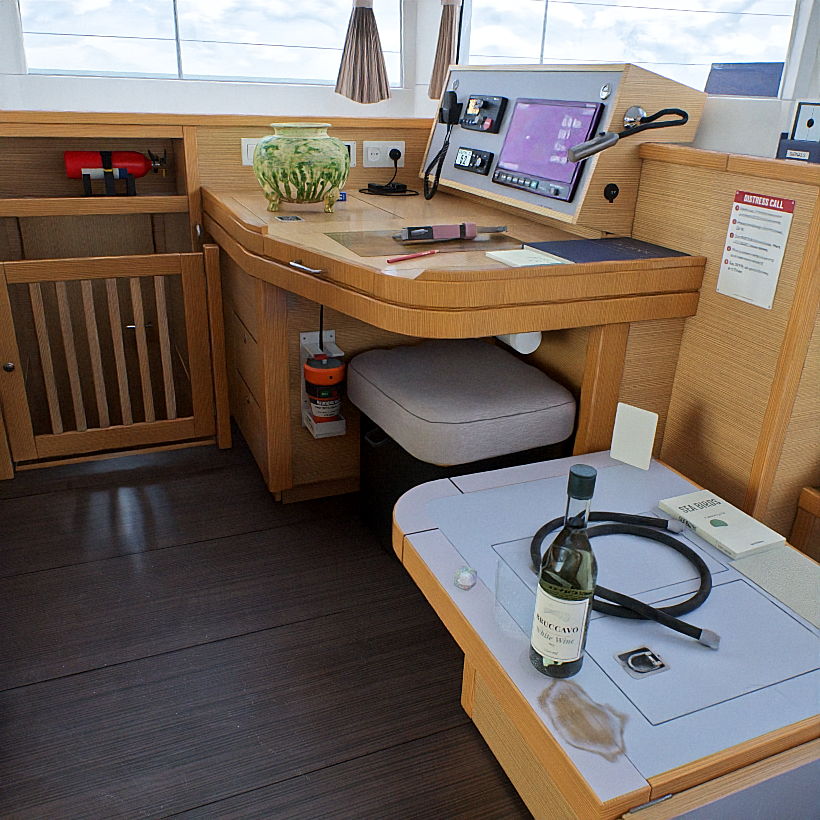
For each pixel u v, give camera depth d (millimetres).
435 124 2488
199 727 1417
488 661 1069
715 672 1044
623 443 1612
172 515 2093
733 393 1611
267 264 1797
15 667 1542
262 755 1364
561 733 935
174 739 1390
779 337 1485
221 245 2175
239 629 1672
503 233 1911
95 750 1361
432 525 1365
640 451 1589
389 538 1929
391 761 1362
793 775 936
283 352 1928
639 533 1349
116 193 2571
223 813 1254
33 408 3125
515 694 1004
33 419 3063
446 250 1684
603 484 1530
